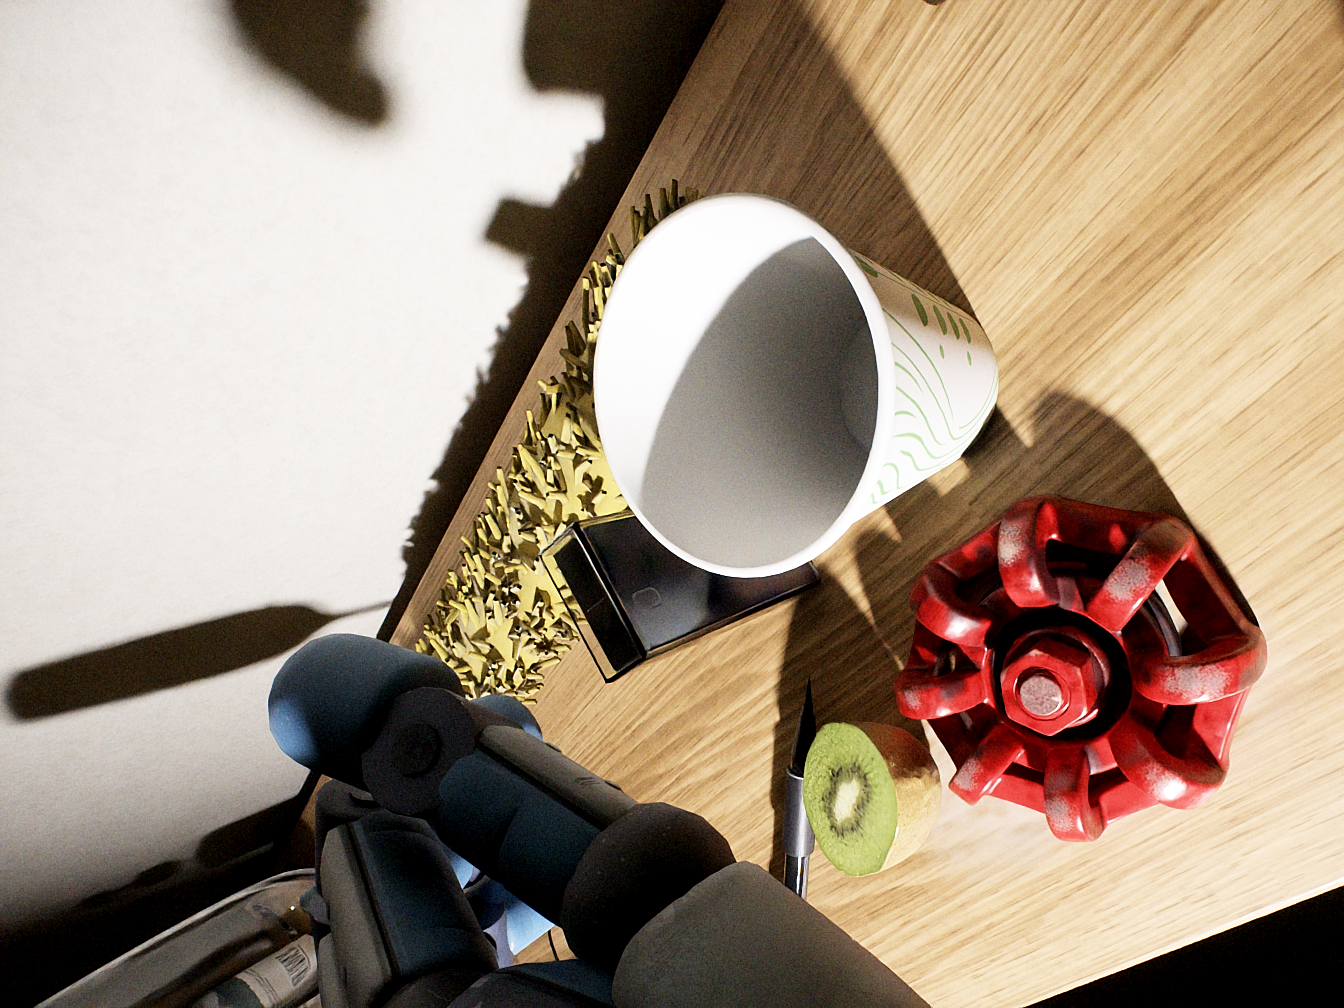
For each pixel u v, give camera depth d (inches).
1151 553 8.30
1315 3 7.24
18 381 9.30
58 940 23.01
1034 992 11.88
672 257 7.21
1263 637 8.73
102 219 8.48
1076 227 8.81
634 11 10.48
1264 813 9.42
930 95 9.25
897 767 10.30
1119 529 9.02
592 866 3.00
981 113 9.01
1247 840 9.61
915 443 7.27
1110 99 8.31
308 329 11.32
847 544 11.53
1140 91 8.15
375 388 13.12
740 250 7.48
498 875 3.30
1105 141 8.43
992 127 8.99
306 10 8.11
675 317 7.94
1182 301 8.46
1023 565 8.87
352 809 3.87
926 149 9.44
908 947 12.97
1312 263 7.77
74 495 11.07
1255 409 8.36
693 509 8.21
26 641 12.72
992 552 9.91
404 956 3.04
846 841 11.26
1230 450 8.59
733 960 2.68
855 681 12.10
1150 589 8.25
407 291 11.90
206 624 15.36
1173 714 9.68
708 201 6.46
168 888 25.12
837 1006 2.60
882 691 11.89
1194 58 7.83
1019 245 9.18
